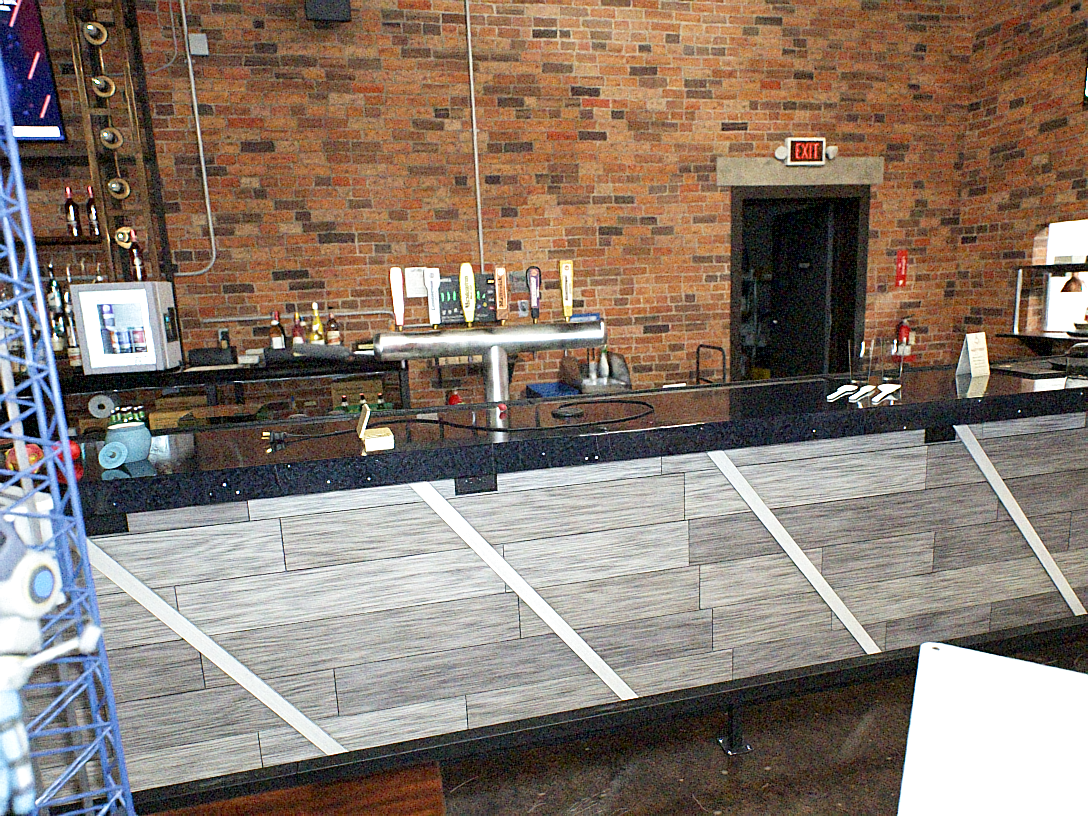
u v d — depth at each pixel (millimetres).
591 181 4903
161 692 1838
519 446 1700
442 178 4664
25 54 3708
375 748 1849
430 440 1748
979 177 5437
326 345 3976
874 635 2364
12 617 689
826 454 2195
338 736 1975
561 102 4761
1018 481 2396
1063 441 2413
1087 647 2557
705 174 5090
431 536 1938
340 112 4449
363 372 3984
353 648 1941
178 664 1836
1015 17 5026
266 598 1859
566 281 2595
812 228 5994
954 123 5499
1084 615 2377
